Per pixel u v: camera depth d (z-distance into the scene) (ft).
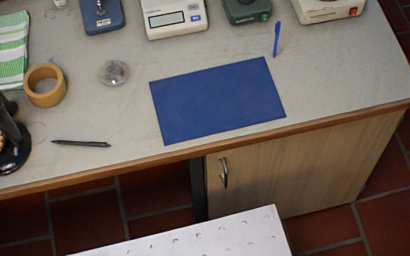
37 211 6.771
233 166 4.818
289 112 4.335
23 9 4.853
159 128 4.289
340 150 5.081
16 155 4.126
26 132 4.233
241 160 4.750
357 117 4.365
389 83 4.443
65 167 4.154
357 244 6.527
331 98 4.386
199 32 4.689
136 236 6.621
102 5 4.735
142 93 4.431
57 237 6.619
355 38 4.646
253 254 4.054
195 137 4.236
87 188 6.903
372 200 6.771
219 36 4.667
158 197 6.840
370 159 5.469
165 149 4.210
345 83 4.447
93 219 6.721
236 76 4.472
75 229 6.664
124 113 4.353
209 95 4.398
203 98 4.386
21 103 4.411
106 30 4.665
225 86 4.432
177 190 6.879
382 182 6.874
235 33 4.679
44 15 4.813
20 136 4.106
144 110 4.362
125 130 4.286
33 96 4.248
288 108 4.351
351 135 4.852
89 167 4.152
